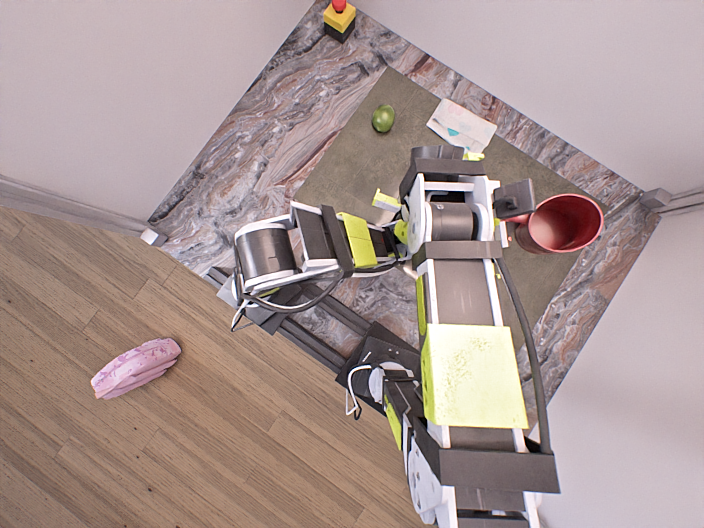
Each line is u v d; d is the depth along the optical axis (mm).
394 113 671
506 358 193
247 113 716
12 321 1396
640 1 431
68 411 1360
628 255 686
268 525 1317
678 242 617
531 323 671
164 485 1332
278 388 1369
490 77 683
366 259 320
